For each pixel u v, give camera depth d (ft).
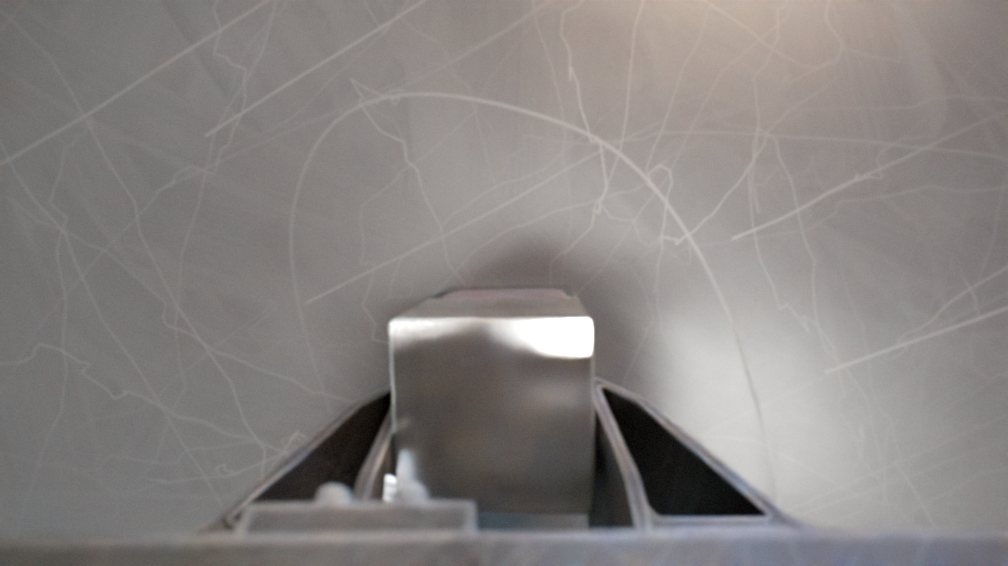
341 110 0.479
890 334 0.468
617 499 0.276
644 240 0.473
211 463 0.521
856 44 0.446
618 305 0.480
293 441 0.514
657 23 0.454
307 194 0.488
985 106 0.445
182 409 0.517
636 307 0.480
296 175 0.487
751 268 0.470
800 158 0.458
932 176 0.453
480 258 0.484
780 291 0.470
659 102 0.460
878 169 0.455
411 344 0.296
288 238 0.494
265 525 0.174
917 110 0.448
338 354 0.502
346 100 0.477
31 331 0.519
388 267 0.490
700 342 0.479
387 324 0.496
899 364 0.470
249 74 0.481
